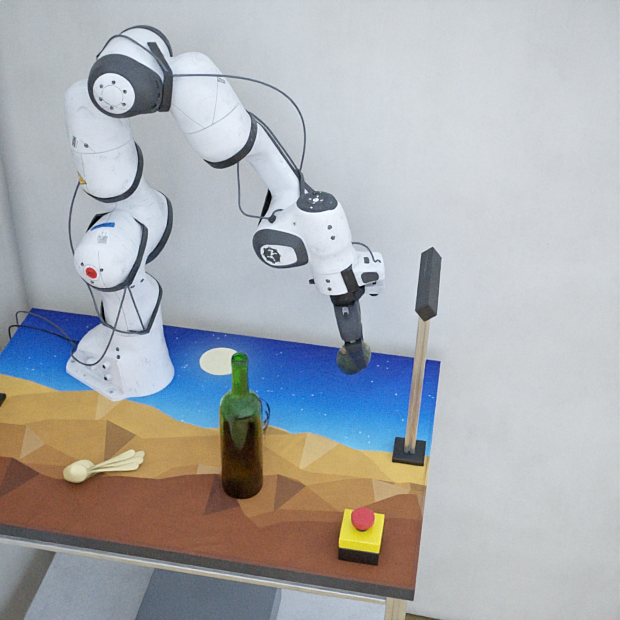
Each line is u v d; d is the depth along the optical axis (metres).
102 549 1.694
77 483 1.782
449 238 1.964
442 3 1.696
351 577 1.630
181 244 2.110
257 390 1.999
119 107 1.567
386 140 1.868
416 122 1.834
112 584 2.441
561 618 2.551
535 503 2.334
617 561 2.389
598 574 2.429
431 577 2.565
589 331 2.022
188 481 1.793
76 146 1.684
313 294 2.114
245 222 2.043
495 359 2.113
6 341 2.220
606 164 1.804
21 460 1.825
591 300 1.978
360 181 1.931
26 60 1.930
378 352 2.169
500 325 2.059
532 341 2.066
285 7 1.758
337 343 2.178
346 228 1.726
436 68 1.766
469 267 1.993
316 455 1.855
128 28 1.671
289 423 1.923
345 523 1.652
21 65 1.939
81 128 1.660
